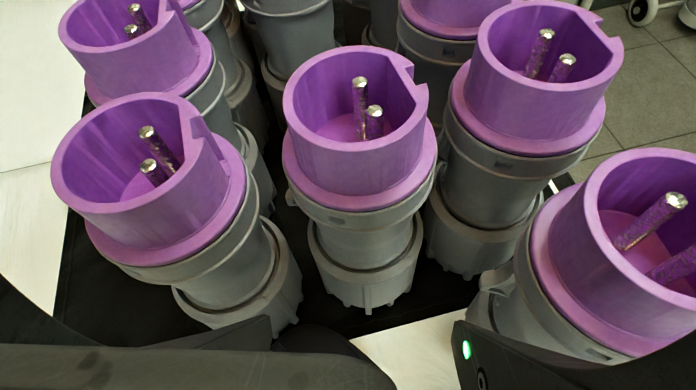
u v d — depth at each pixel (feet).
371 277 0.619
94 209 0.356
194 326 0.835
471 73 0.470
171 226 0.396
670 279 0.355
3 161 1.112
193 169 0.377
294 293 0.713
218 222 0.431
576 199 0.355
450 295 0.835
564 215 0.376
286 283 0.656
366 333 0.806
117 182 0.471
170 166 0.452
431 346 0.789
